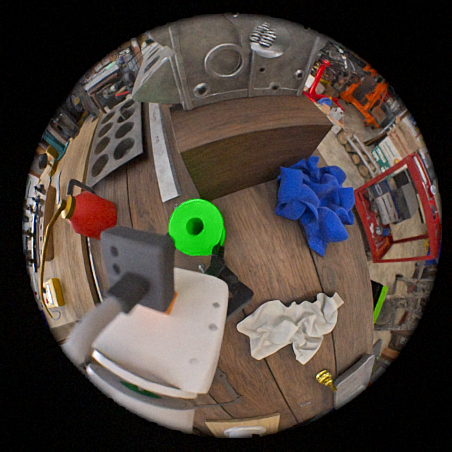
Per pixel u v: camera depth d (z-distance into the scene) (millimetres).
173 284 67
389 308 941
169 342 64
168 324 74
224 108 130
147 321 71
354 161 1279
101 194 256
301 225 250
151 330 66
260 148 155
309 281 230
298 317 208
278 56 79
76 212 149
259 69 97
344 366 179
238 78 109
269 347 195
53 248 203
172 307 86
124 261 51
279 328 197
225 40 58
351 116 1553
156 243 53
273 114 130
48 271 186
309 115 133
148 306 56
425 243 1124
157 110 302
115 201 253
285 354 200
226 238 243
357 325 206
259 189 261
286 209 225
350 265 235
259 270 234
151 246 50
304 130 139
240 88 124
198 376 51
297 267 235
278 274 232
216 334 79
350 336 201
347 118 1518
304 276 232
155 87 88
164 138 278
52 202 220
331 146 1331
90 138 277
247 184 244
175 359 56
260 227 247
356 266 235
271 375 188
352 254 240
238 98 135
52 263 193
